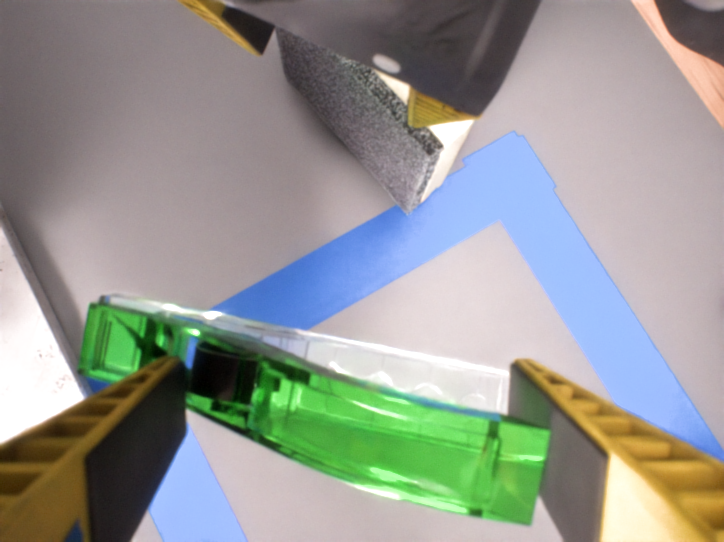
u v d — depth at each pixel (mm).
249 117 330
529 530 293
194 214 318
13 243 302
